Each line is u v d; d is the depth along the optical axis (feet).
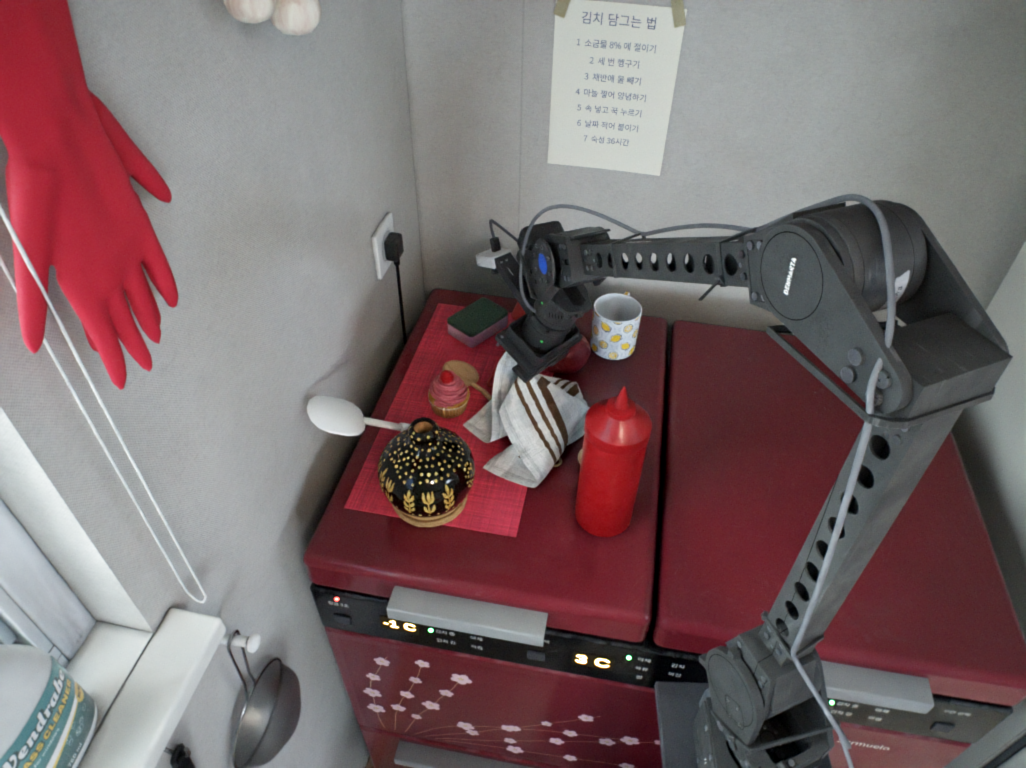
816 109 3.633
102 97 1.726
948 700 2.816
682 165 3.969
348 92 3.172
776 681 1.895
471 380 3.747
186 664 2.192
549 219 4.353
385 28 3.489
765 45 3.473
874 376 1.217
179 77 2.005
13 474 1.753
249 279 2.563
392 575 2.925
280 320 2.850
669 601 2.859
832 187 3.895
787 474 3.373
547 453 3.283
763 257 1.434
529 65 3.748
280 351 2.889
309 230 2.991
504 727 3.772
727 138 3.820
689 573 2.957
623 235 4.336
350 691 3.826
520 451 3.271
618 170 4.054
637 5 3.453
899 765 3.269
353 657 3.517
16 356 1.585
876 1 3.255
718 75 3.610
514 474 3.305
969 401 1.275
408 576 2.918
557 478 3.316
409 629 3.194
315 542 3.016
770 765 2.036
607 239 2.454
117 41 1.745
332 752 4.308
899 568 2.999
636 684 3.167
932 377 1.195
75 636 2.193
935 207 3.862
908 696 2.657
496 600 2.886
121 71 1.776
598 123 3.891
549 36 3.630
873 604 2.869
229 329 2.477
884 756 3.232
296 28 2.159
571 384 3.690
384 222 3.829
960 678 2.679
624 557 3.006
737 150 3.854
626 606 2.836
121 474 1.853
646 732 3.499
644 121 3.837
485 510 3.158
